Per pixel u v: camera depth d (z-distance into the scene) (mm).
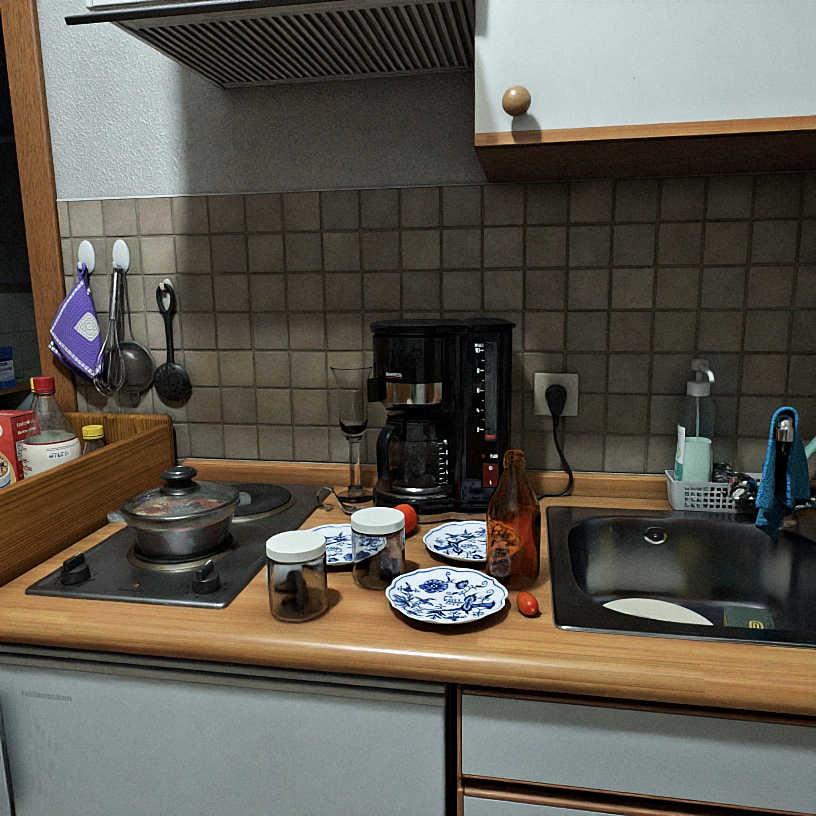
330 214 1275
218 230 1319
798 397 1187
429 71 1191
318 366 1333
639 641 763
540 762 760
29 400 3260
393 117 1228
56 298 1398
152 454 1314
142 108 1308
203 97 1283
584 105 844
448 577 908
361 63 1141
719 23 802
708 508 1164
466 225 1234
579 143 870
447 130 1215
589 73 837
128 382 1413
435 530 1061
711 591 1137
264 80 1229
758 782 718
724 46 806
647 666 715
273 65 1152
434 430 1133
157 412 1414
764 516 982
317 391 1343
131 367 1358
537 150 904
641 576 1156
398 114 1225
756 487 1084
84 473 1112
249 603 866
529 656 737
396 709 780
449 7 909
